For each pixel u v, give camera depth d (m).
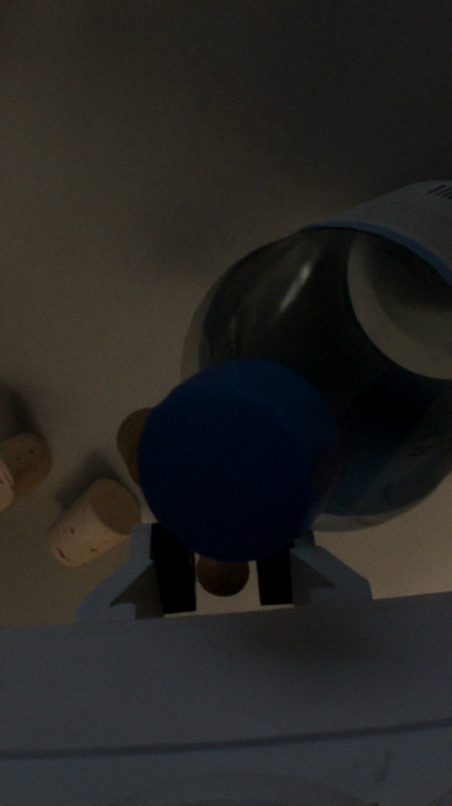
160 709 0.207
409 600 0.228
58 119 0.410
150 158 0.400
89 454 0.445
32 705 0.210
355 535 0.409
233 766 0.196
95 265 0.420
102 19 0.391
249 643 0.220
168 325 0.415
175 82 0.388
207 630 0.225
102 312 0.425
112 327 0.425
